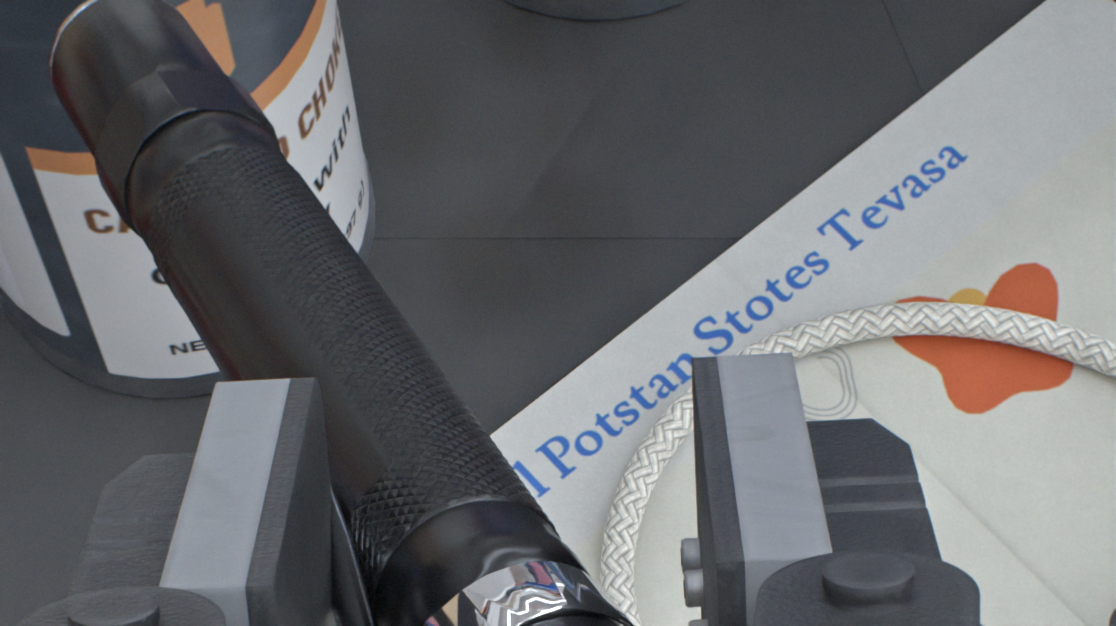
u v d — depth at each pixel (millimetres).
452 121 520
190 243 246
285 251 237
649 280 506
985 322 494
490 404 499
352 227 495
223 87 264
